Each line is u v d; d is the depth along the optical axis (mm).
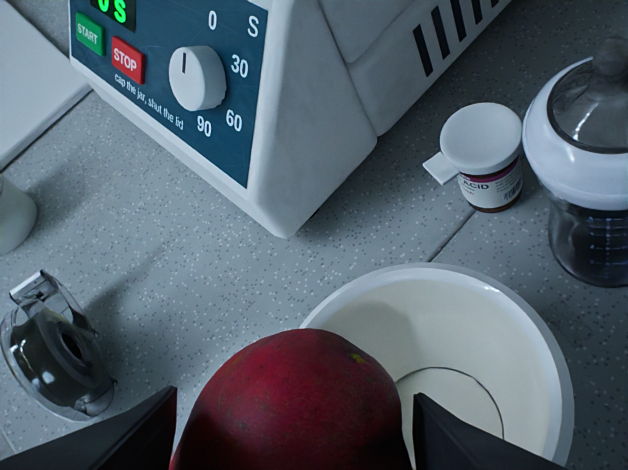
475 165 356
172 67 378
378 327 344
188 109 380
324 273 420
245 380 176
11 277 507
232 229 460
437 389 345
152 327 442
